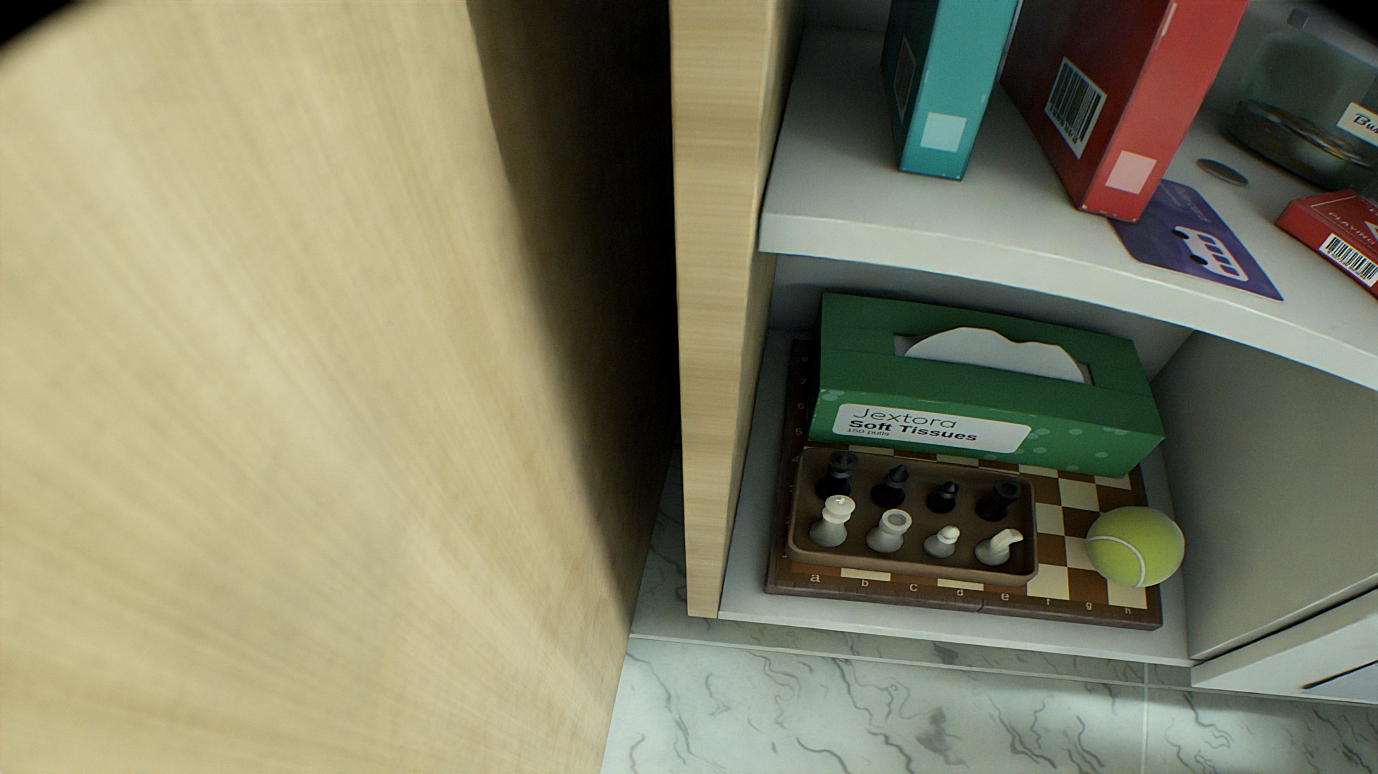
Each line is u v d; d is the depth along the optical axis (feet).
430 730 0.631
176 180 0.182
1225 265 0.550
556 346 0.767
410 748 0.590
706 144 0.429
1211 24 0.250
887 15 0.773
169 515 0.267
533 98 0.451
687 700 1.828
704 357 0.735
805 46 0.754
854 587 1.600
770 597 1.648
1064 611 1.583
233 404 0.288
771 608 1.639
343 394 0.383
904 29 0.493
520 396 0.696
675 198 0.498
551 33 0.407
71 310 0.171
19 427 0.170
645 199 0.975
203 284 0.233
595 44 0.509
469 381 0.562
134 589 0.253
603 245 0.830
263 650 0.362
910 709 1.820
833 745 1.790
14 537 0.182
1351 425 1.008
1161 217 0.577
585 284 0.807
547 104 0.483
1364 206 0.576
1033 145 0.628
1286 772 1.740
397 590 0.523
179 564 0.281
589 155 0.651
